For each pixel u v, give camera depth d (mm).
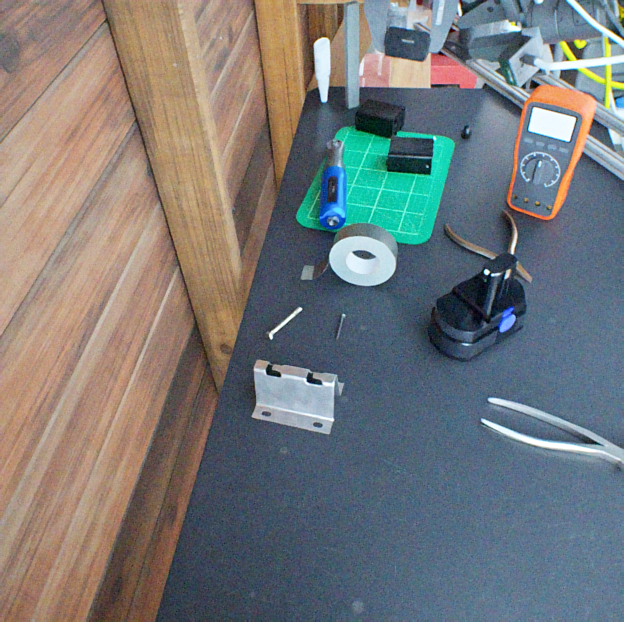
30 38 541
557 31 730
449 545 627
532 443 692
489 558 616
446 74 2290
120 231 739
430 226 961
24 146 543
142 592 874
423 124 1167
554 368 767
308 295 881
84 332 668
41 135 567
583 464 678
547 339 799
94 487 715
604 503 647
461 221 969
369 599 597
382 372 780
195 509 671
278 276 911
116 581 791
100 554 741
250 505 670
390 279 892
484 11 772
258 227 1441
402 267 907
